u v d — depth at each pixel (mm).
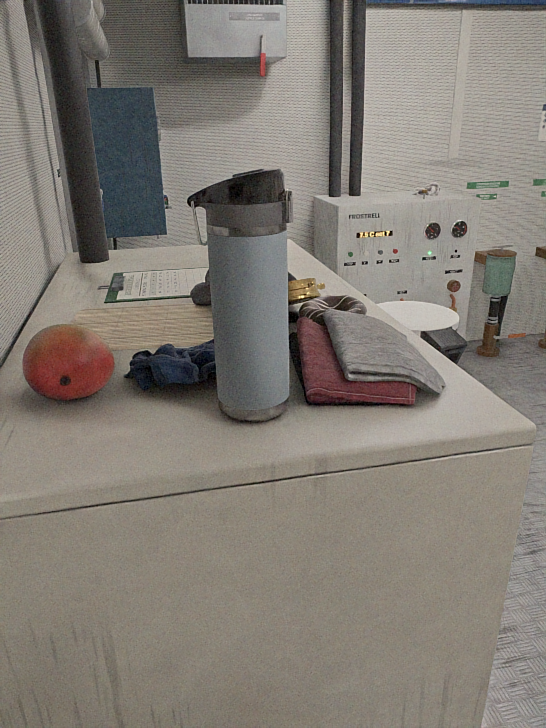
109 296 1073
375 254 2529
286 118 2609
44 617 560
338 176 2632
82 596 559
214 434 592
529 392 2641
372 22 2529
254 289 548
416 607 664
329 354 699
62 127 1239
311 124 2642
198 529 557
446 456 590
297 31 2481
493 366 2926
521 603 1496
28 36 1365
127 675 612
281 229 544
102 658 595
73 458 555
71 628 572
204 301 987
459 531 631
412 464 581
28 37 1364
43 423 623
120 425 615
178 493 537
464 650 713
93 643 585
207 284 994
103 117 1941
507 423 600
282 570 600
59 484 515
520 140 2880
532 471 2052
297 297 904
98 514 527
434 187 2676
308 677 672
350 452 560
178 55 2423
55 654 580
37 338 645
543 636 1399
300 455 552
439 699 741
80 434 598
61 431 605
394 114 2702
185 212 2677
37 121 1368
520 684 1282
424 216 2508
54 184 1523
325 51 2535
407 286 2622
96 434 598
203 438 585
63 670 591
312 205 2788
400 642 682
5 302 915
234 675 645
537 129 2876
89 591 559
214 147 2593
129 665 607
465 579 663
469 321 3228
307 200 2774
